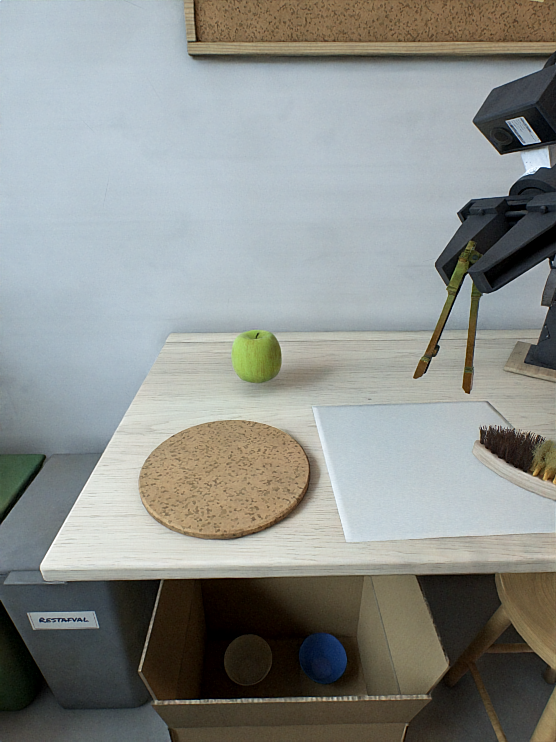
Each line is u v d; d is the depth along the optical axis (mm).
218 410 588
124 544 382
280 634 1023
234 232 774
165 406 598
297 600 966
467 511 415
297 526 400
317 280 817
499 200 380
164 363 727
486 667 974
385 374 686
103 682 848
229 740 672
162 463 469
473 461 484
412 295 834
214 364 723
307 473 452
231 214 760
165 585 717
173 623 723
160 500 417
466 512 414
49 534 732
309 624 1007
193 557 369
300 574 370
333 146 713
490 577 1186
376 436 530
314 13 624
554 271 643
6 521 759
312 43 635
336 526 399
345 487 447
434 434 532
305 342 810
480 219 392
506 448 453
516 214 370
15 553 696
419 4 621
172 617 723
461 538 386
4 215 754
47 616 739
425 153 721
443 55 655
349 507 421
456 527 396
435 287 827
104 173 726
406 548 376
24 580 657
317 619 999
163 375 686
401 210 762
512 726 871
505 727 870
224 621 996
